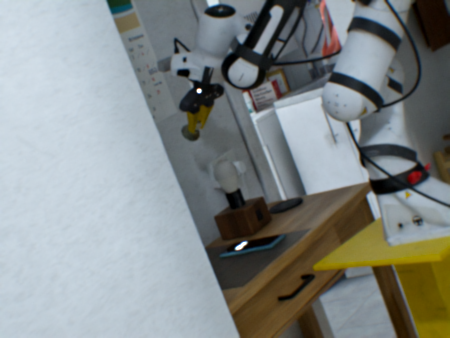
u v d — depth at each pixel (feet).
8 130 4.259
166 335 4.785
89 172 4.602
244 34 7.097
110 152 4.744
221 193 8.419
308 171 13.904
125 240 4.698
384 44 6.390
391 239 6.737
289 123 13.803
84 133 4.630
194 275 5.048
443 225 6.513
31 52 4.465
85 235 4.496
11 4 4.427
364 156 6.644
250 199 8.095
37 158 4.360
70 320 4.313
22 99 4.362
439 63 12.720
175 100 8.187
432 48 12.056
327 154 13.640
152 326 4.720
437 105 12.383
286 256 6.929
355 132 13.282
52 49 4.576
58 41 4.619
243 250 7.346
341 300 13.565
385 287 8.205
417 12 12.130
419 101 11.978
